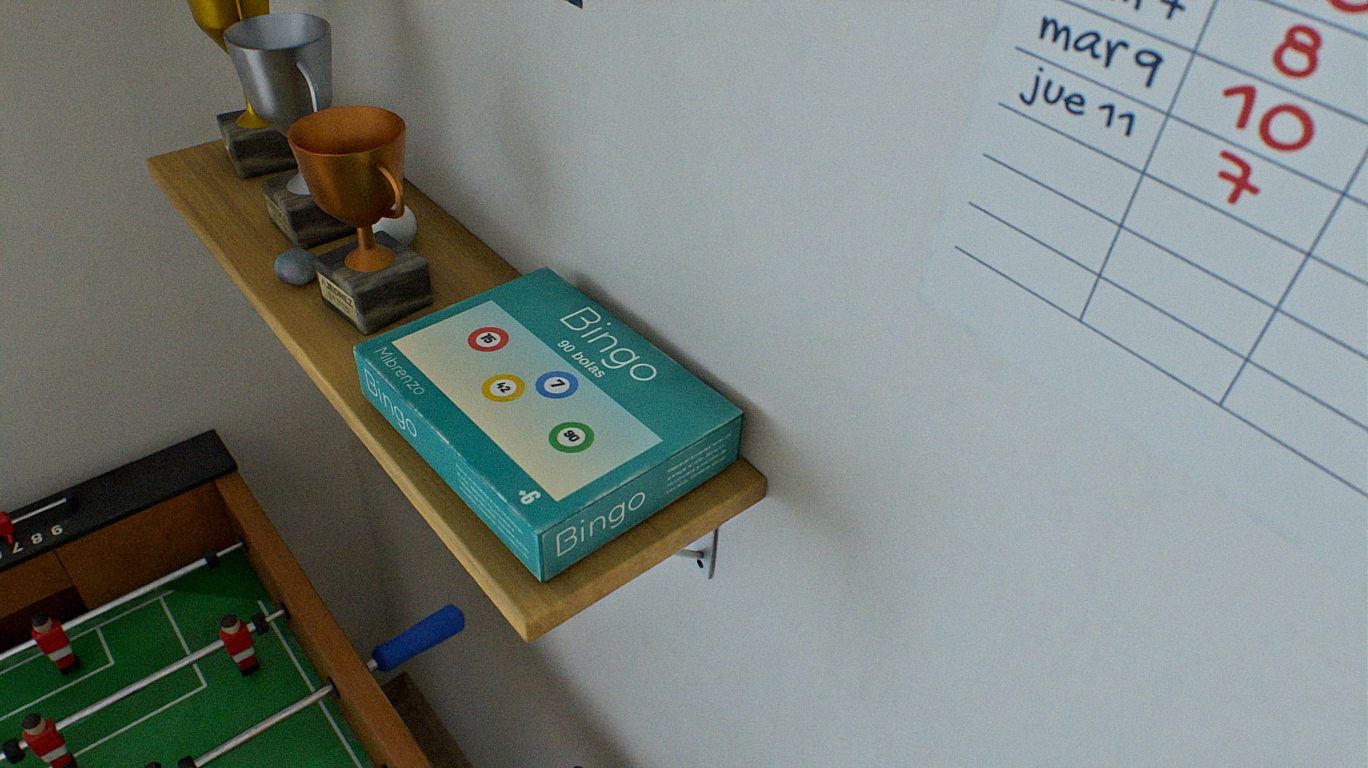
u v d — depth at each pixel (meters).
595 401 0.568
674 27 0.500
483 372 0.583
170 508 1.166
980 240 0.400
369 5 0.783
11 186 0.961
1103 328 0.371
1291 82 0.286
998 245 0.394
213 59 1.029
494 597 0.526
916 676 0.558
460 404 0.559
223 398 1.261
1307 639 0.354
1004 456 0.439
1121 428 0.382
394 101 0.819
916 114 0.402
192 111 1.043
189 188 0.827
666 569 0.762
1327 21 0.272
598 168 0.610
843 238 0.465
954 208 0.404
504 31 0.633
